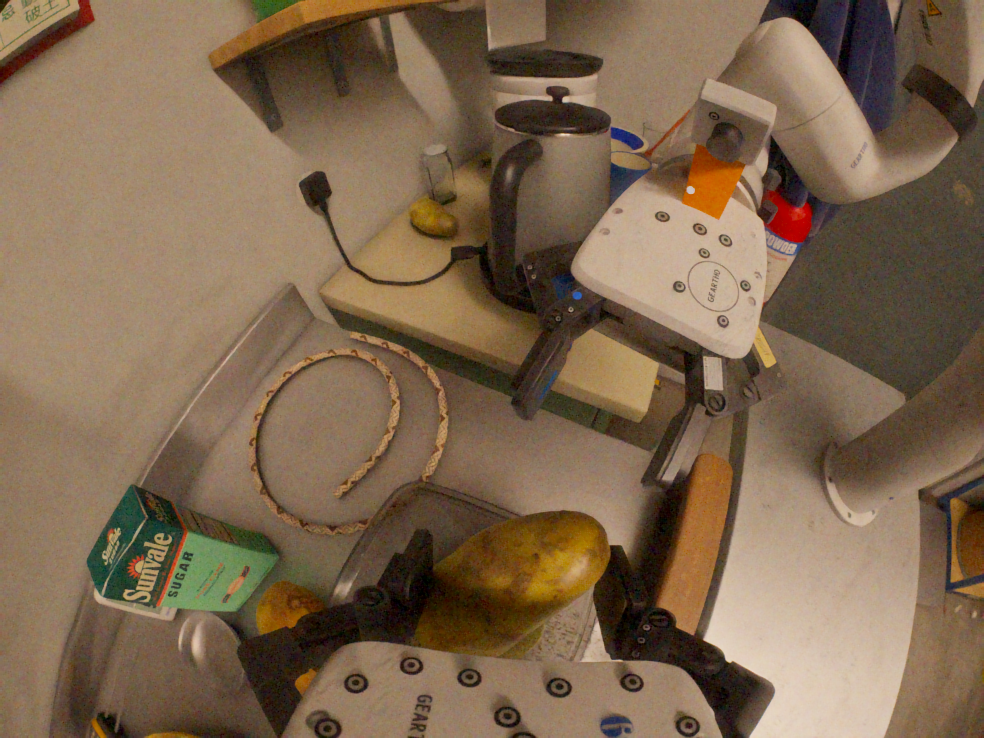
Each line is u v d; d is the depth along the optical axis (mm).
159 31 116
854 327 895
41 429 148
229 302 347
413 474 344
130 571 138
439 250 506
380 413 384
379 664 65
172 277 265
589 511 315
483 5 343
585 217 333
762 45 111
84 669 137
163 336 276
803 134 137
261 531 309
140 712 153
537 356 165
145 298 242
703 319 143
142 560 148
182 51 150
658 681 61
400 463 351
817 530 275
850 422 339
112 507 236
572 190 305
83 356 188
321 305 500
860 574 232
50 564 142
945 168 323
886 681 141
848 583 231
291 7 132
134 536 140
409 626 106
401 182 548
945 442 143
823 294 900
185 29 136
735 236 151
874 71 244
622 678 63
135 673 184
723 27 393
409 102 467
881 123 315
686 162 161
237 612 257
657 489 138
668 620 92
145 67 128
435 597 129
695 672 74
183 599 186
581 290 166
